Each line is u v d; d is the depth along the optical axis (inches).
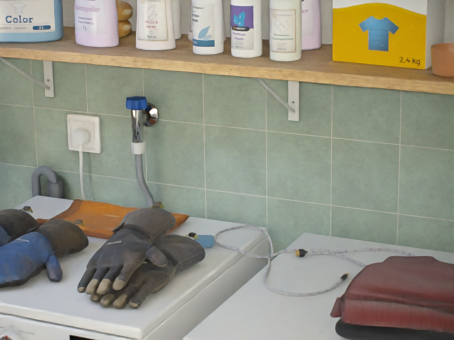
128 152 109.76
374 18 89.17
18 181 116.24
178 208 109.14
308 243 99.35
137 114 105.29
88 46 99.30
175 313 88.67
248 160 104.59
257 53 93.52
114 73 108.00
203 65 92.18
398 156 98.40
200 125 105.68
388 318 78.47
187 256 93.49
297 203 103.71
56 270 92.60
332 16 97.79
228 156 105.35
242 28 92.66
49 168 112.81
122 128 109.30
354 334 80.13
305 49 95.79
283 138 102.51
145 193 108.36
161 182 109.13
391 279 81.49
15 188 116.65
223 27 99.38
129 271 88.31
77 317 86.21
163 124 107.29
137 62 94.65
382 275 82.19
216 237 101.21
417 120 96.79
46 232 96.09
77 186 113.34
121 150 110.03
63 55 97.49
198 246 94.62
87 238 98.42
